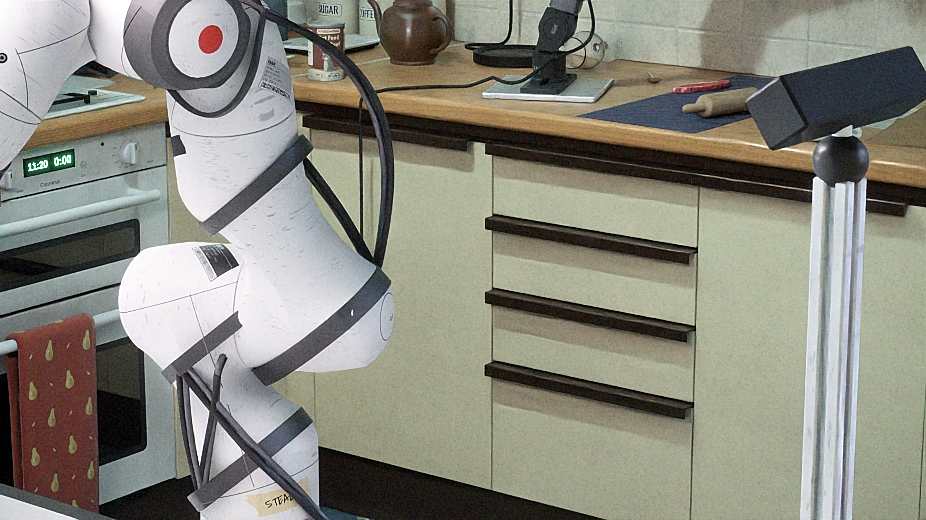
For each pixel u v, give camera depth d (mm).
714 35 4664
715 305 4083
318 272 2029
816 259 1147
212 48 1839
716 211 4044
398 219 4494
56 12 1809
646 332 4154
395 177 4478
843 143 1128
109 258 4303
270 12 1947
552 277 4292
